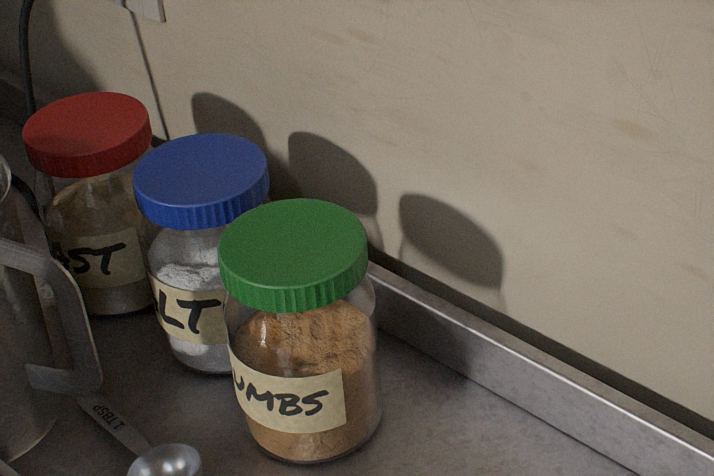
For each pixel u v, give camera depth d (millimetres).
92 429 627
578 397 577
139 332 693
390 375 647
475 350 621
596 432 580
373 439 607
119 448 614
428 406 624
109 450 613
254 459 601
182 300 621
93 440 620
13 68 949
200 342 637
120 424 613
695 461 538
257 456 603
